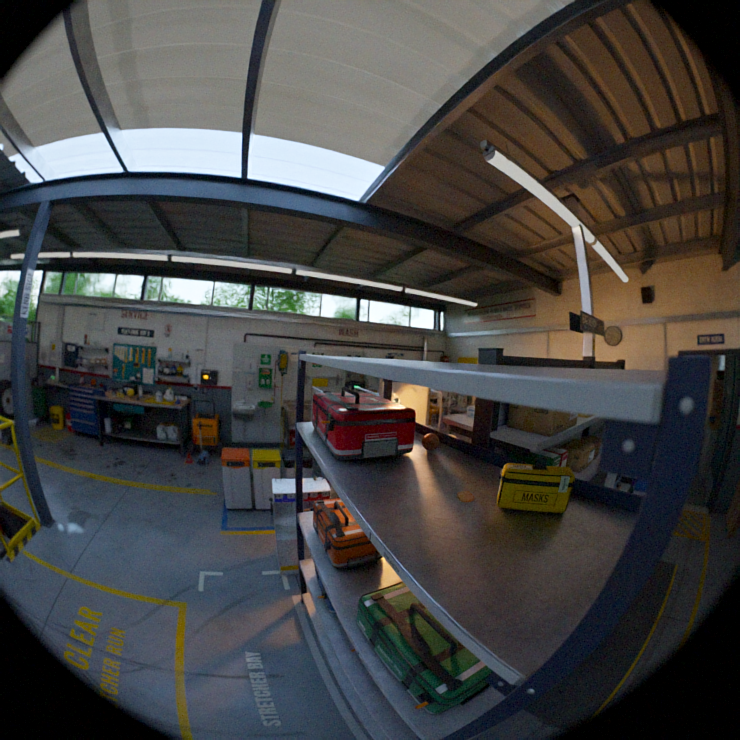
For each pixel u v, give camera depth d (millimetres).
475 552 390
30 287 1008
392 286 4142
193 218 2623
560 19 328
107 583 720
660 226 1525
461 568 349
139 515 1730
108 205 1909
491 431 939
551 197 1340
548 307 3881
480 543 417
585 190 1581
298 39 733
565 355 3527
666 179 927
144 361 3740
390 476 784
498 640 167
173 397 3663
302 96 1166
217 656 601
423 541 446
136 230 2672
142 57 520
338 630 767
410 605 521
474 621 216
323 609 909
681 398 90
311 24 654
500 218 2428
